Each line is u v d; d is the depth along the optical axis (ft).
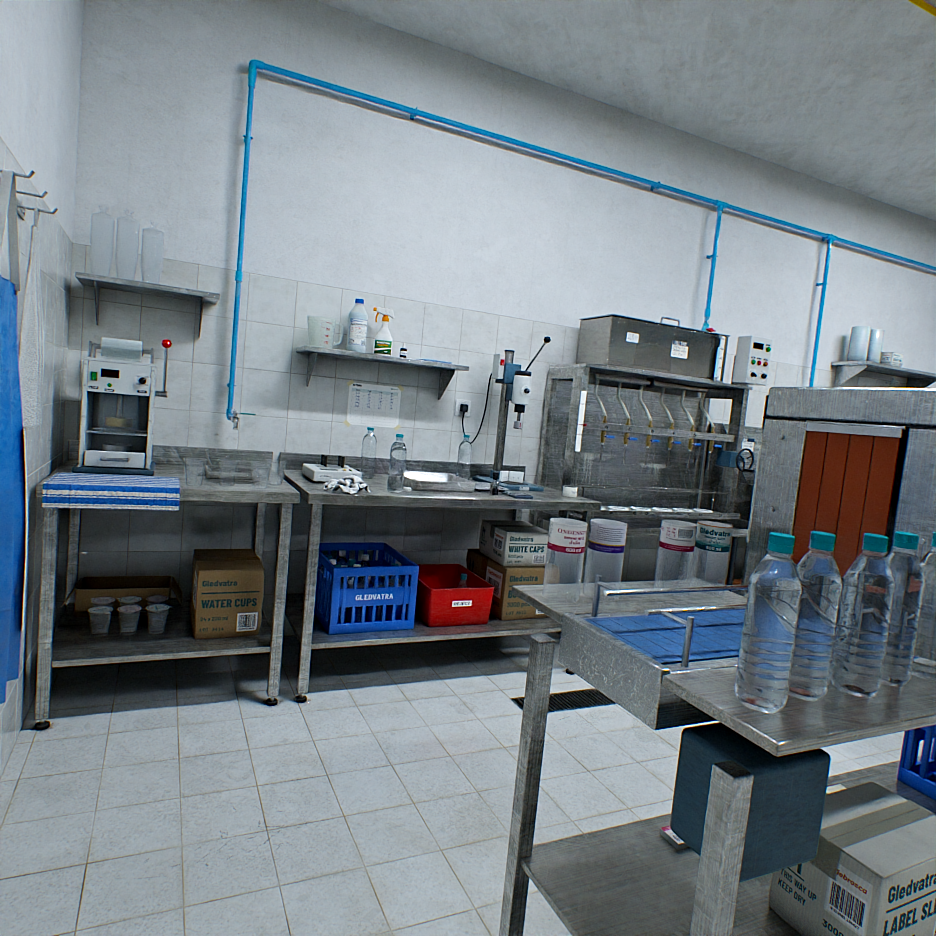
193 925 4.525
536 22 9.215
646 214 11.991
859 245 14.172
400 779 6.520
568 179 11.224
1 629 4.779
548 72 10.520
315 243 9.575
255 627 8.029
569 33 9.402
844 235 14.259
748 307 13.313
